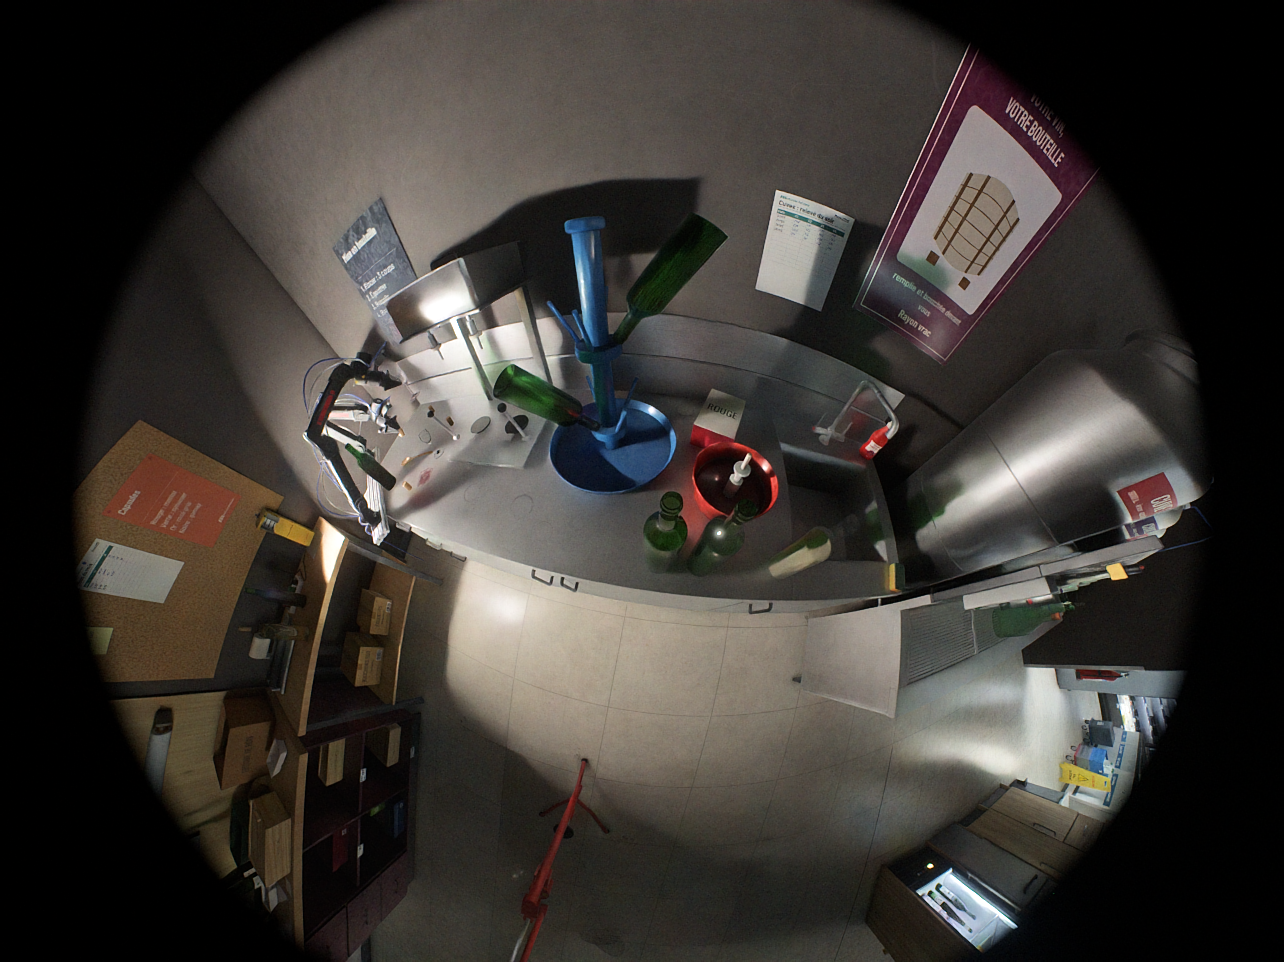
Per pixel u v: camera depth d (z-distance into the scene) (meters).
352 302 0.333
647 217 0.311
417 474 0.723
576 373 0.813
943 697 0.646
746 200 0.225
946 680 0.321
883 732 0.692
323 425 0.299
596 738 0.951
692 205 0.267
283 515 0.391
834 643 0.858
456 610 1.284
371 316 0.429
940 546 0.487
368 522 0.541
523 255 0.399
